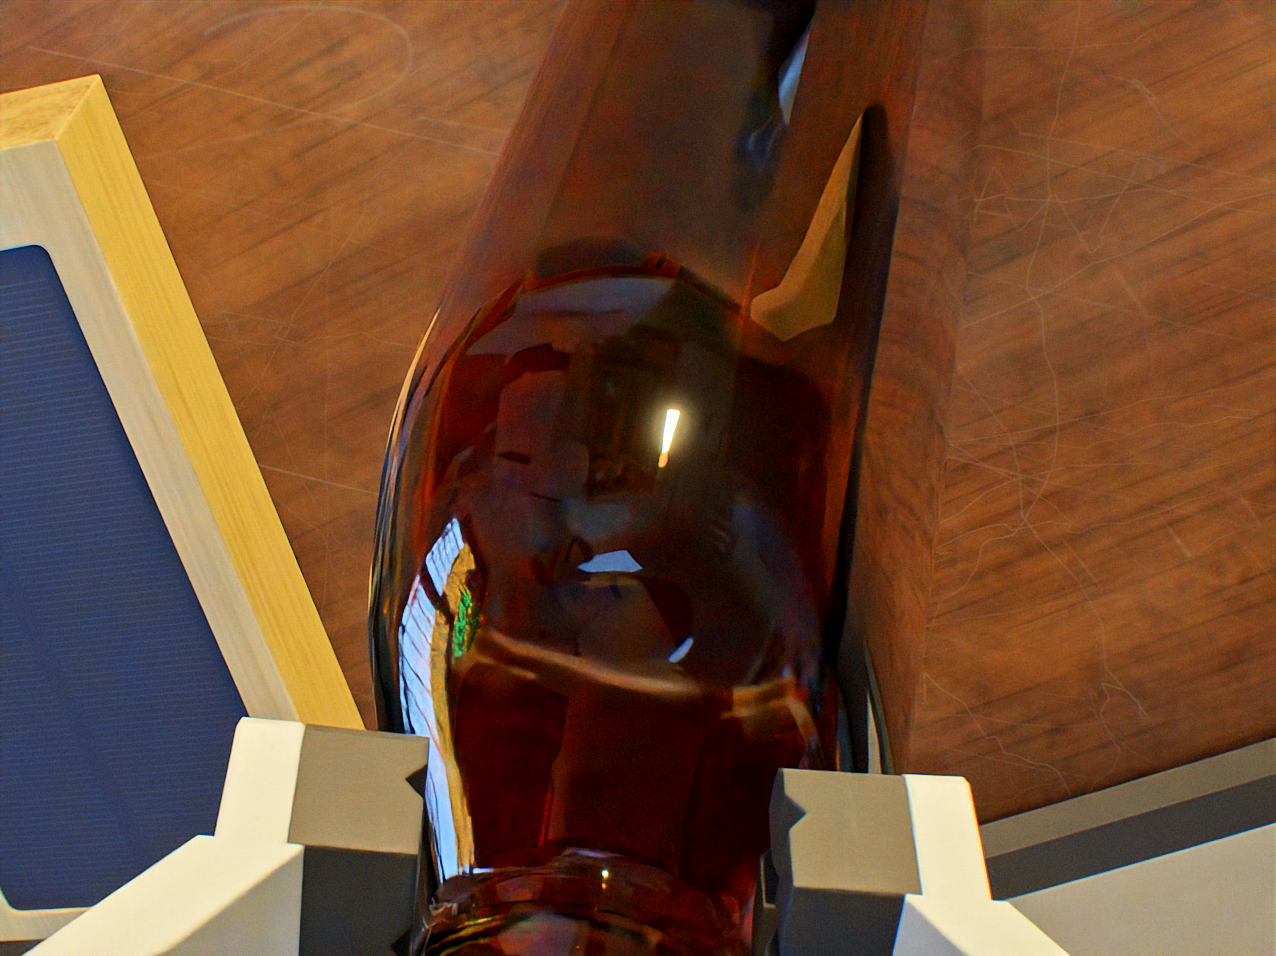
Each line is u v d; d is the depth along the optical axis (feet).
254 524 1.389
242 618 1.380
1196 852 1.357
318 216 1.301
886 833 0.629
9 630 1.430
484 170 1.262
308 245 1.312
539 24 1.208
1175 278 1.203
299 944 0.629
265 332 1.350
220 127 1.283
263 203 1.304
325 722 1.445
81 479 1.353
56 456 1.348
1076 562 1.312
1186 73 1.140
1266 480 1.255
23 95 1.288
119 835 1.505
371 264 1.310
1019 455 1.283
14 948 1.691
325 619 1.456
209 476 1.345
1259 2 1.110
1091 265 1.210
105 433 1.331
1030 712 1.376
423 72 1.238
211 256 1.330
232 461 1.373
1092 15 1.135
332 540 1.421
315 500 1.408
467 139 1.254
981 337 1.249
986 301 1.236
